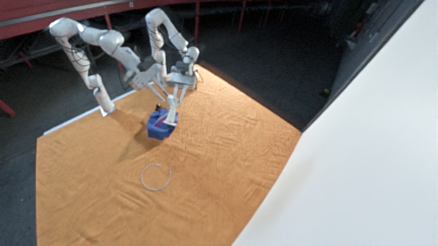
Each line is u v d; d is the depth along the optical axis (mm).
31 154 1499
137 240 522
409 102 211
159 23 798
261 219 490
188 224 579
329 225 205
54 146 840
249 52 3884
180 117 1089
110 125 1008
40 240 476
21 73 3039
